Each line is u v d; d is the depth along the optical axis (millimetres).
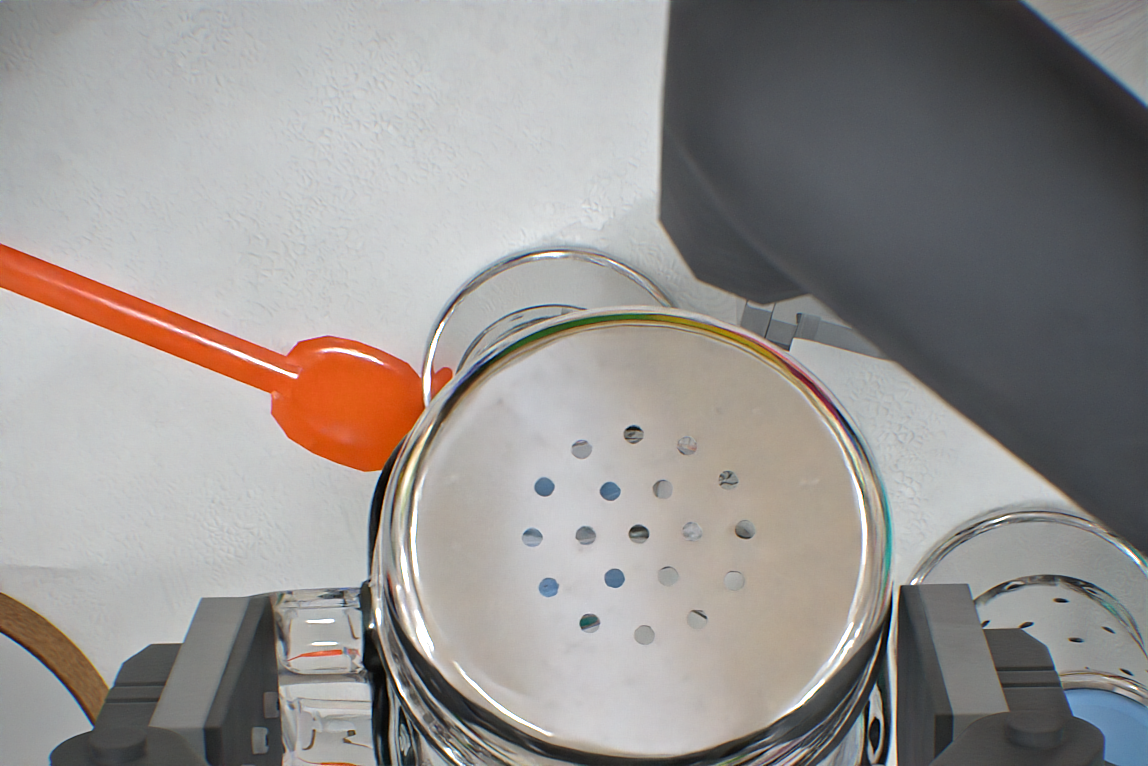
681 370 268
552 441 266
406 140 501
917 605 274
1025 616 478
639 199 502
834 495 265
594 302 493
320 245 507
